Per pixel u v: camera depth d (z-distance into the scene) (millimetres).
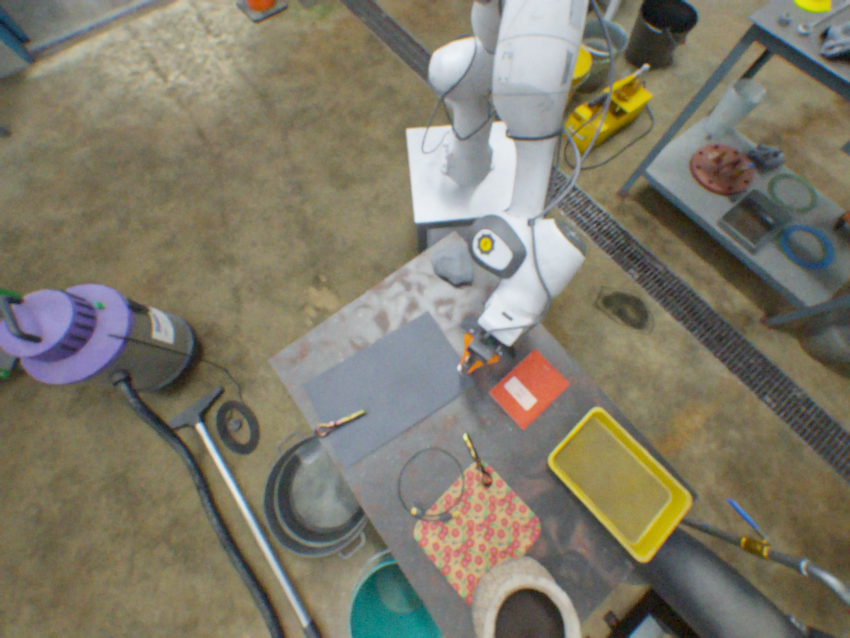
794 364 1474
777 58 2058
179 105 1923
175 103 1928
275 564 1209
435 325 769
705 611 732
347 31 2118
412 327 767
